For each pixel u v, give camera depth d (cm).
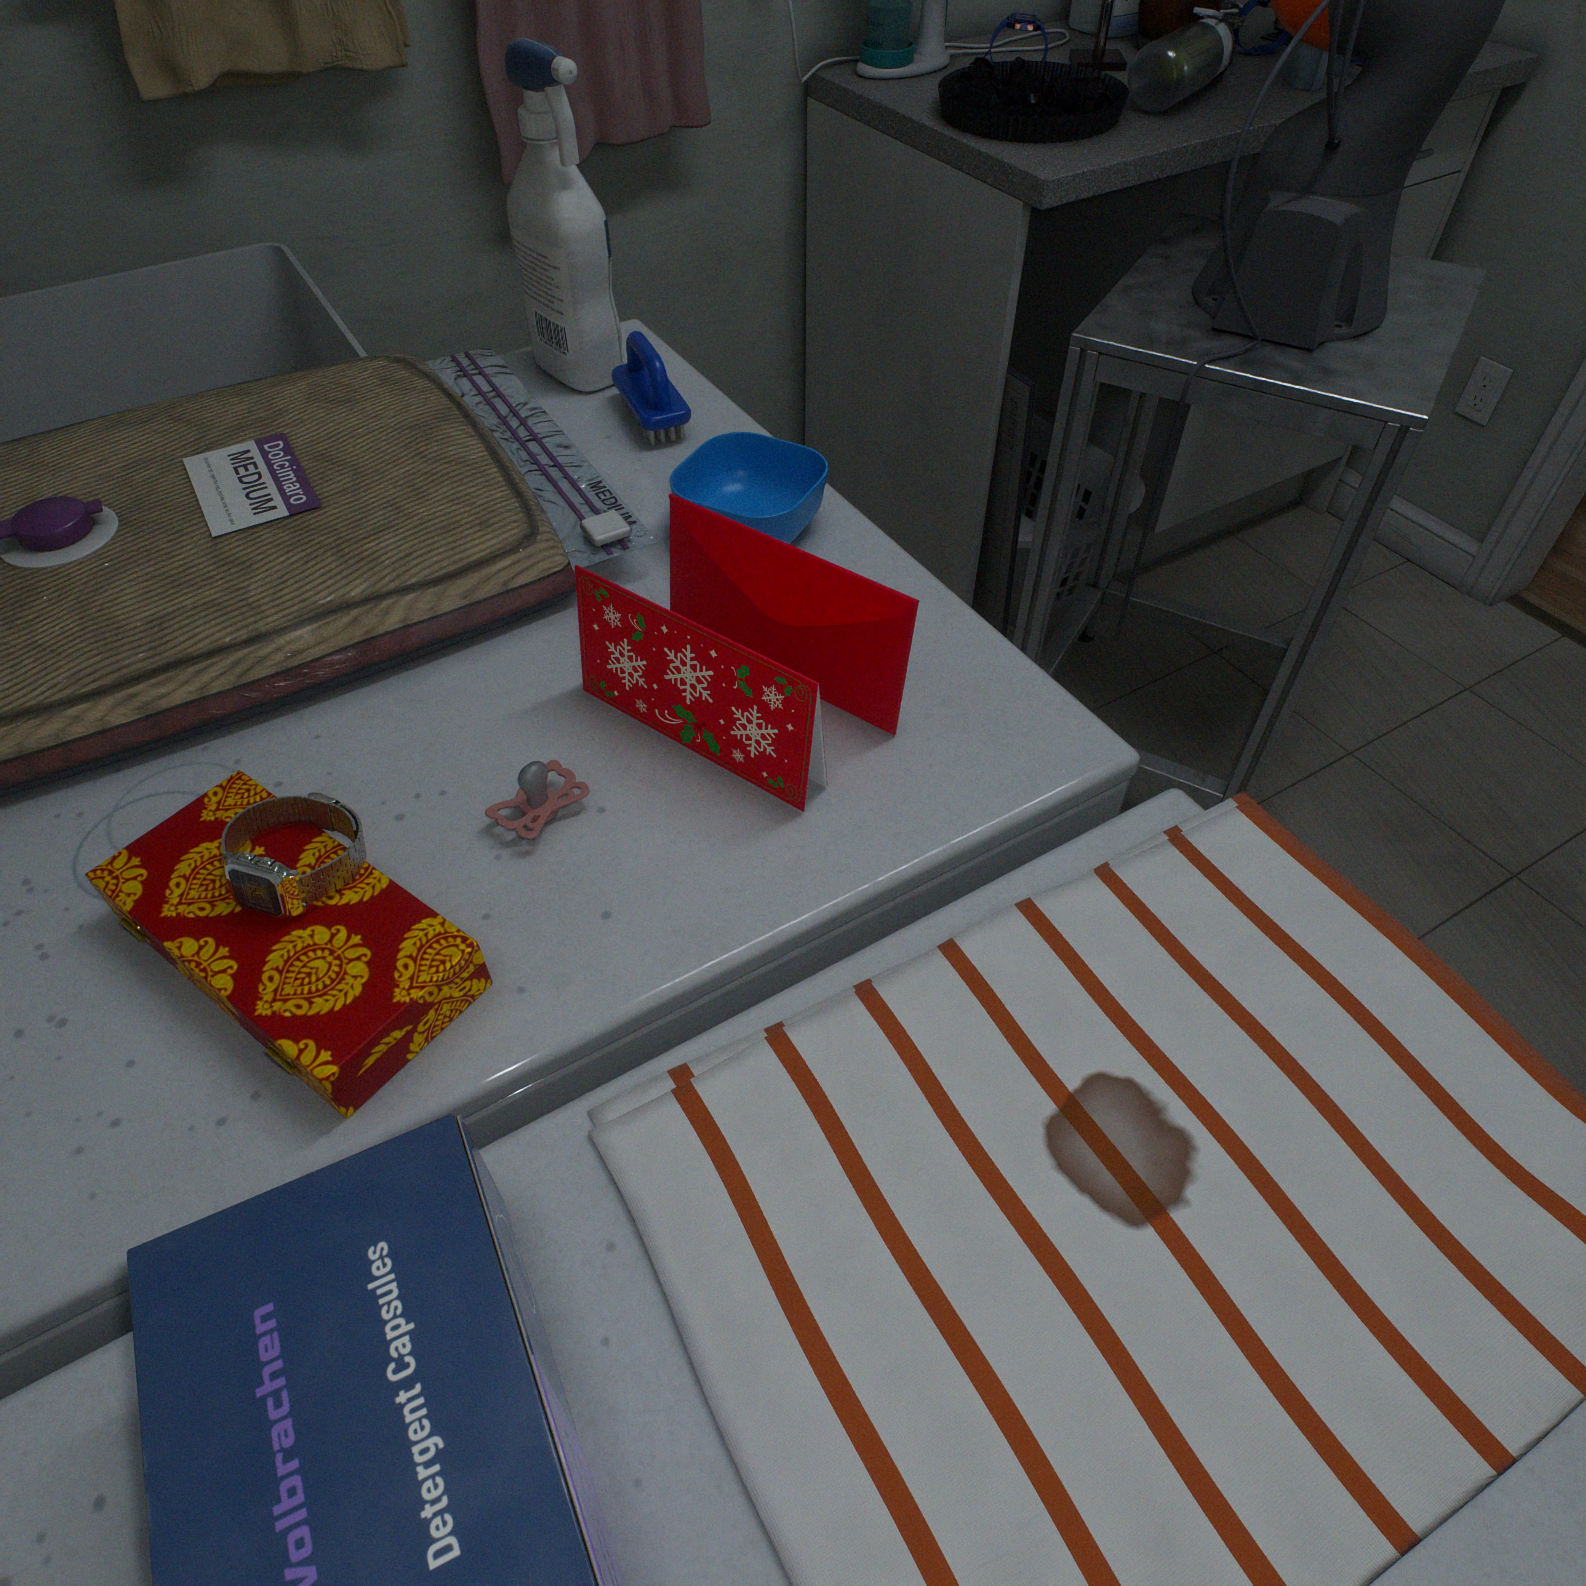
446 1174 38.6
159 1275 36.4
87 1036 52.2
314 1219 37.6
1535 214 193.0
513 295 181.2
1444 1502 38.8
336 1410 33.6
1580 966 168.4
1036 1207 45.9
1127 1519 38.5
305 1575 30.8
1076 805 63.7
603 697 67.2
